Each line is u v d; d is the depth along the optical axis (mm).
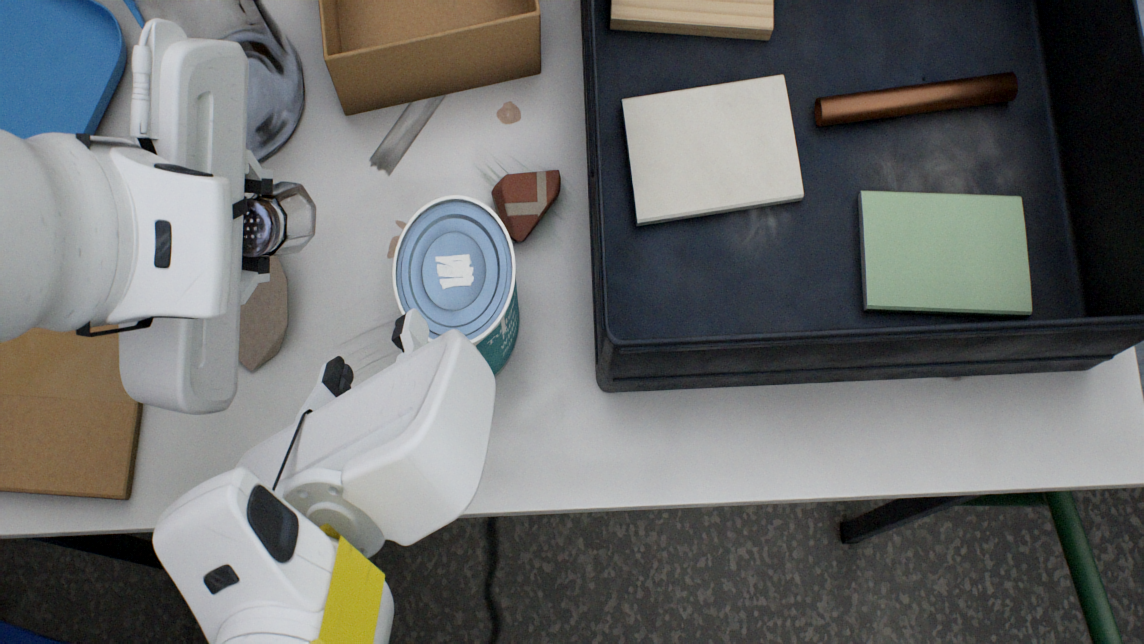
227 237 535
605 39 924
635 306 862
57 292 488
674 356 750
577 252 882
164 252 526
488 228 764
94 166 511
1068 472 827
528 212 866
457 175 901
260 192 689
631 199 886
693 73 913
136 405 844
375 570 491
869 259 855
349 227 892
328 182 902
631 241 877
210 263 528
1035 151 888
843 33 920
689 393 850
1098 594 1093
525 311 870
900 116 899
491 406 528
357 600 474
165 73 586
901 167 887
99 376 850
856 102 880
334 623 457
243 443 848
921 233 859
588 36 784
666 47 920
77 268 496
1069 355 793
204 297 530
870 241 859
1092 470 827
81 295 506
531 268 879
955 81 884
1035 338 744
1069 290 857
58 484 829
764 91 895
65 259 485
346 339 867
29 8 949
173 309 531
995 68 908
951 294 847
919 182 884
